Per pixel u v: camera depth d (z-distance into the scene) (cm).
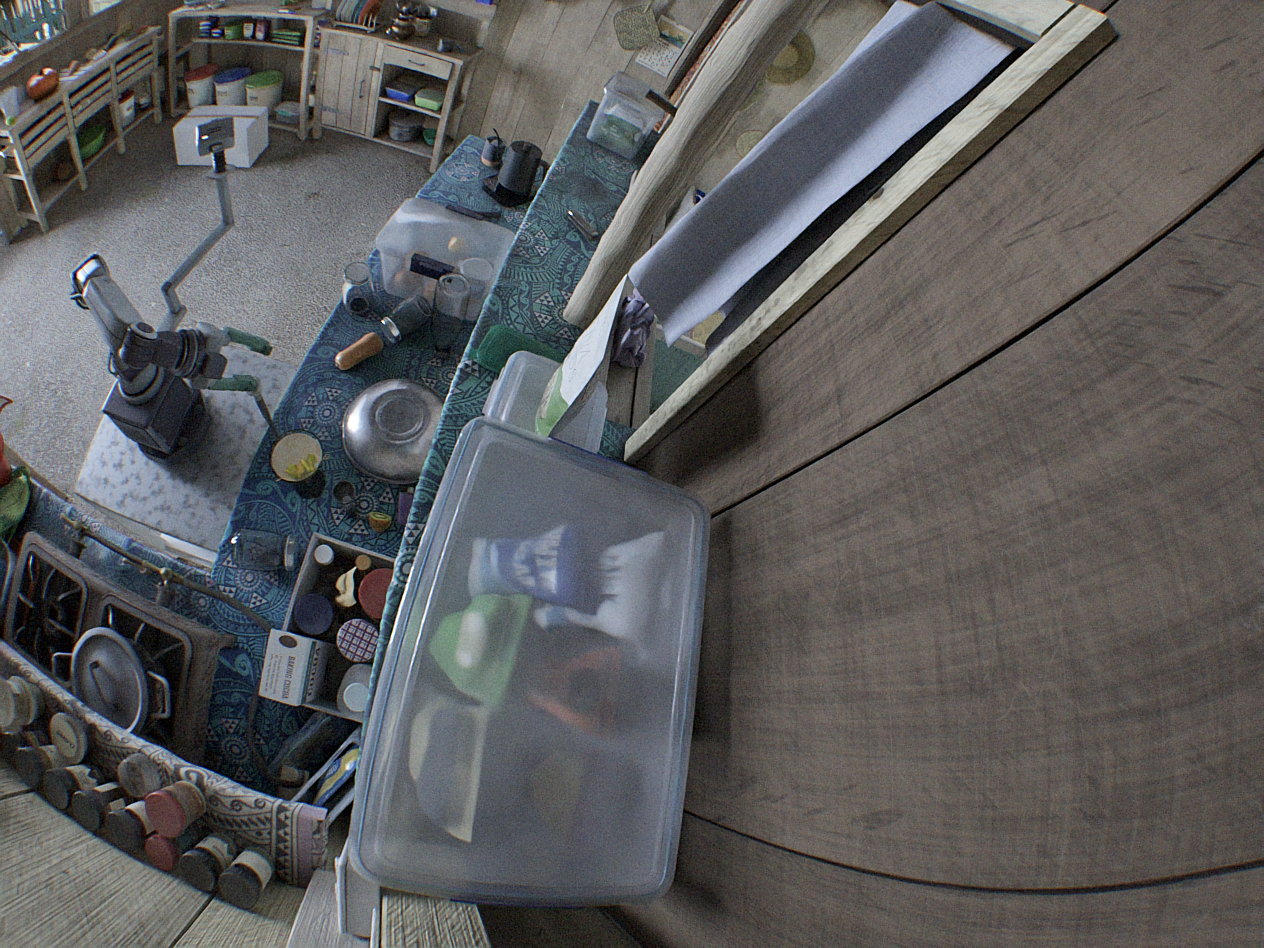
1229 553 9.9
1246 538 9.0
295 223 186.4
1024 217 25.2
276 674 47.8
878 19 174.3
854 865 22.6
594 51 213.7
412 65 182.5
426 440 93.1
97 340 105.7
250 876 22.2
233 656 60.7
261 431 90.2
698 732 44.1
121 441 65.8
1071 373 21.0
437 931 22.8
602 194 118.8
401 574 56.8
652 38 201.3
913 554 29.1
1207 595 10.6
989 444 25.8
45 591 30.0
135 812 17.3
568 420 57.1
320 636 65.6
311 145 209.7
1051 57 19.2
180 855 18.8
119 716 30.0
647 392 99.2
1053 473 21.1
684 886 35.8
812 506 40.3
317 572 73.6
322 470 85.7
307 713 64.5
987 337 27.5
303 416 87.4
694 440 65.9
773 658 38.5
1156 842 7.1
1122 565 15.8
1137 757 10.9
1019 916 11.2
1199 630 10.4
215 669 52.8
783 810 30.4
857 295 41.9
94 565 46.7
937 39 37.8
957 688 22.6
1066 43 17.4
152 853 15.1
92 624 37.2
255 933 16.0
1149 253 15.8
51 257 85.1
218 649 54.5
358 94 193.0
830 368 43.2
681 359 167.5
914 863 19.1
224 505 78.9
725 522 52.6
